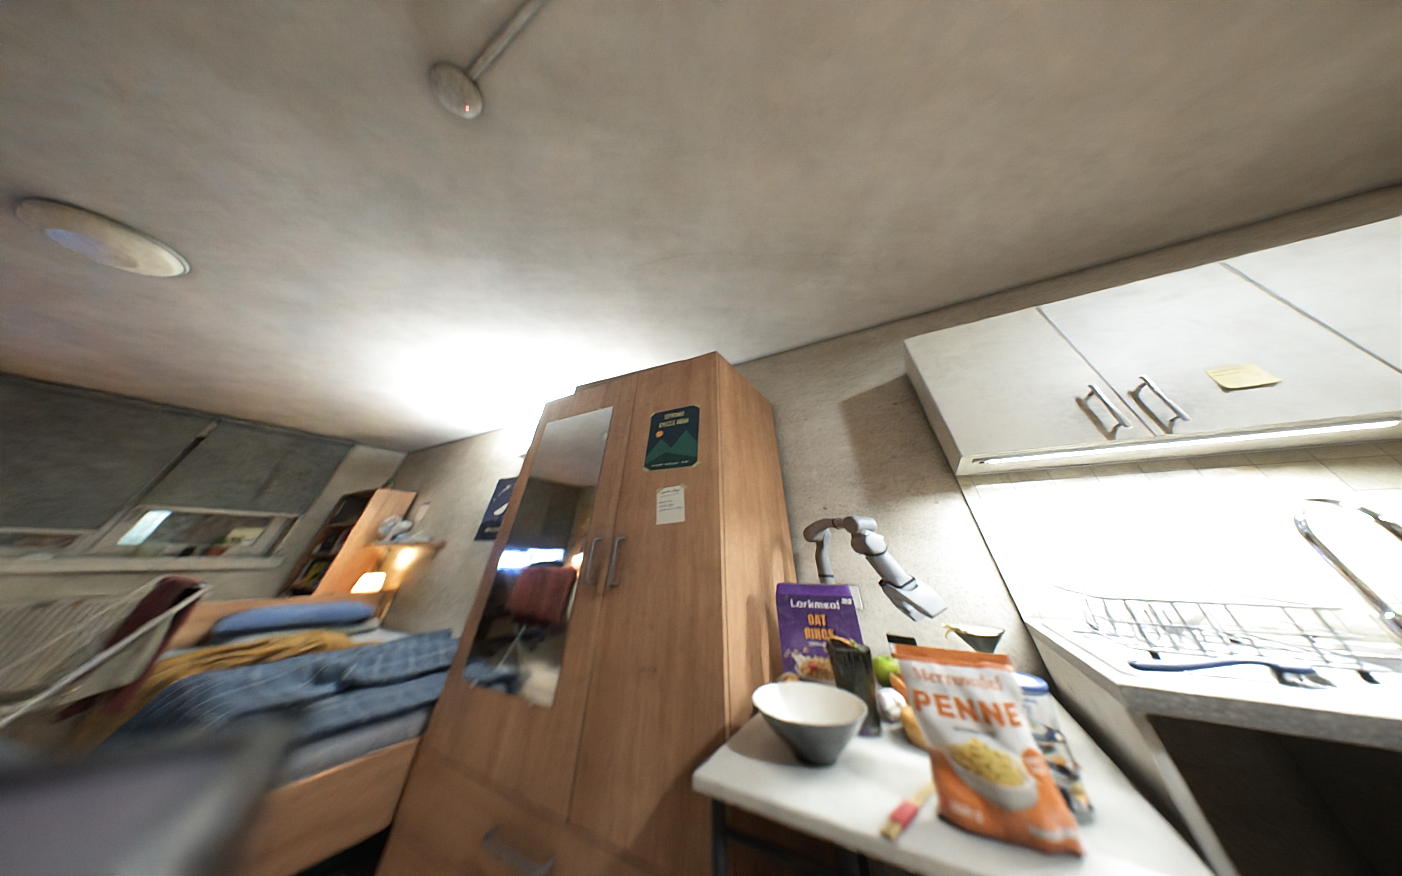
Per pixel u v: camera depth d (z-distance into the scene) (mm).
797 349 1879
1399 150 960
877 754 547
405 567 2654
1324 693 441
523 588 1114
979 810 396
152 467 2539
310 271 1391
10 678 1932
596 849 659
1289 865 625
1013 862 356
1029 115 887
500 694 948
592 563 1035
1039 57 784
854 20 731
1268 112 879
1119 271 1296
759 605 939
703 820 607
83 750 96
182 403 2640
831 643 705
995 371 1043
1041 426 914
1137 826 404
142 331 1776
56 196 1101
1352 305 756
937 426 1190
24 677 1961
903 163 997
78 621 2131
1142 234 1215
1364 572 735
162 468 2572
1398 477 776
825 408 1598
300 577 2879
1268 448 881
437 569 2431
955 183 1050
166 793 85
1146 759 472
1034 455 926
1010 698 439
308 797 830
